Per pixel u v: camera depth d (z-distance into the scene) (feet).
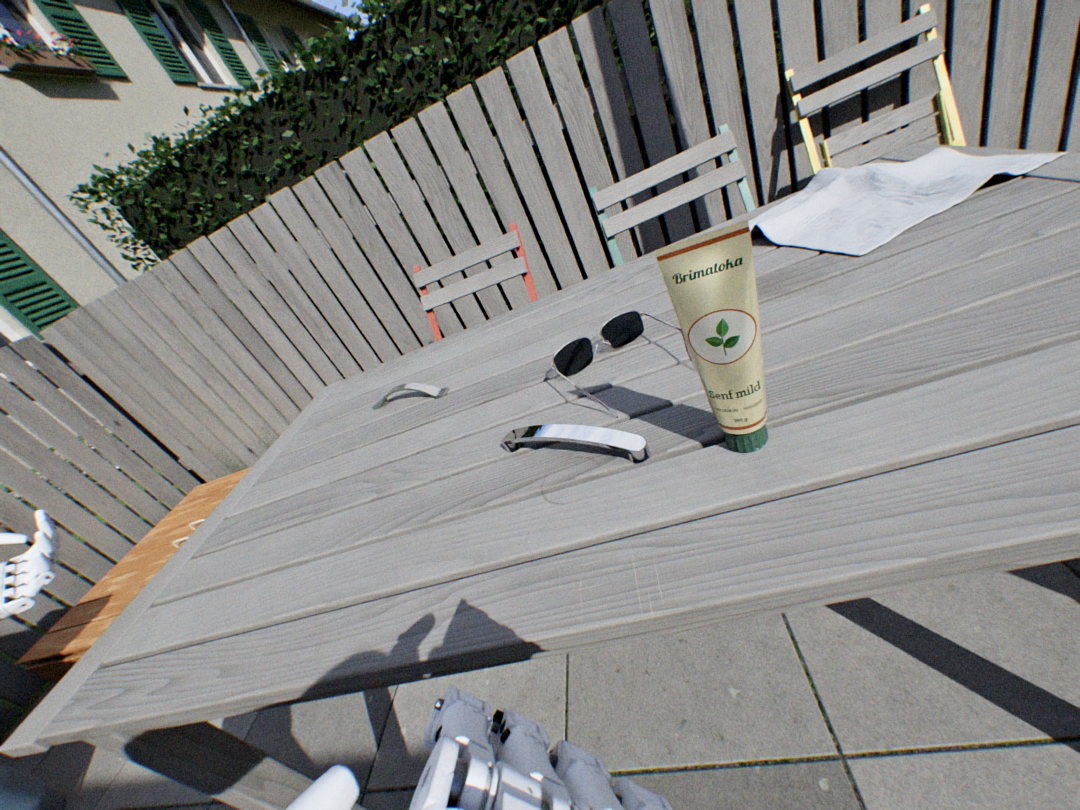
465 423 2.001
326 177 5.516
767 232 2.166
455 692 0.440
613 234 4.138
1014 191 1.658
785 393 1.300
